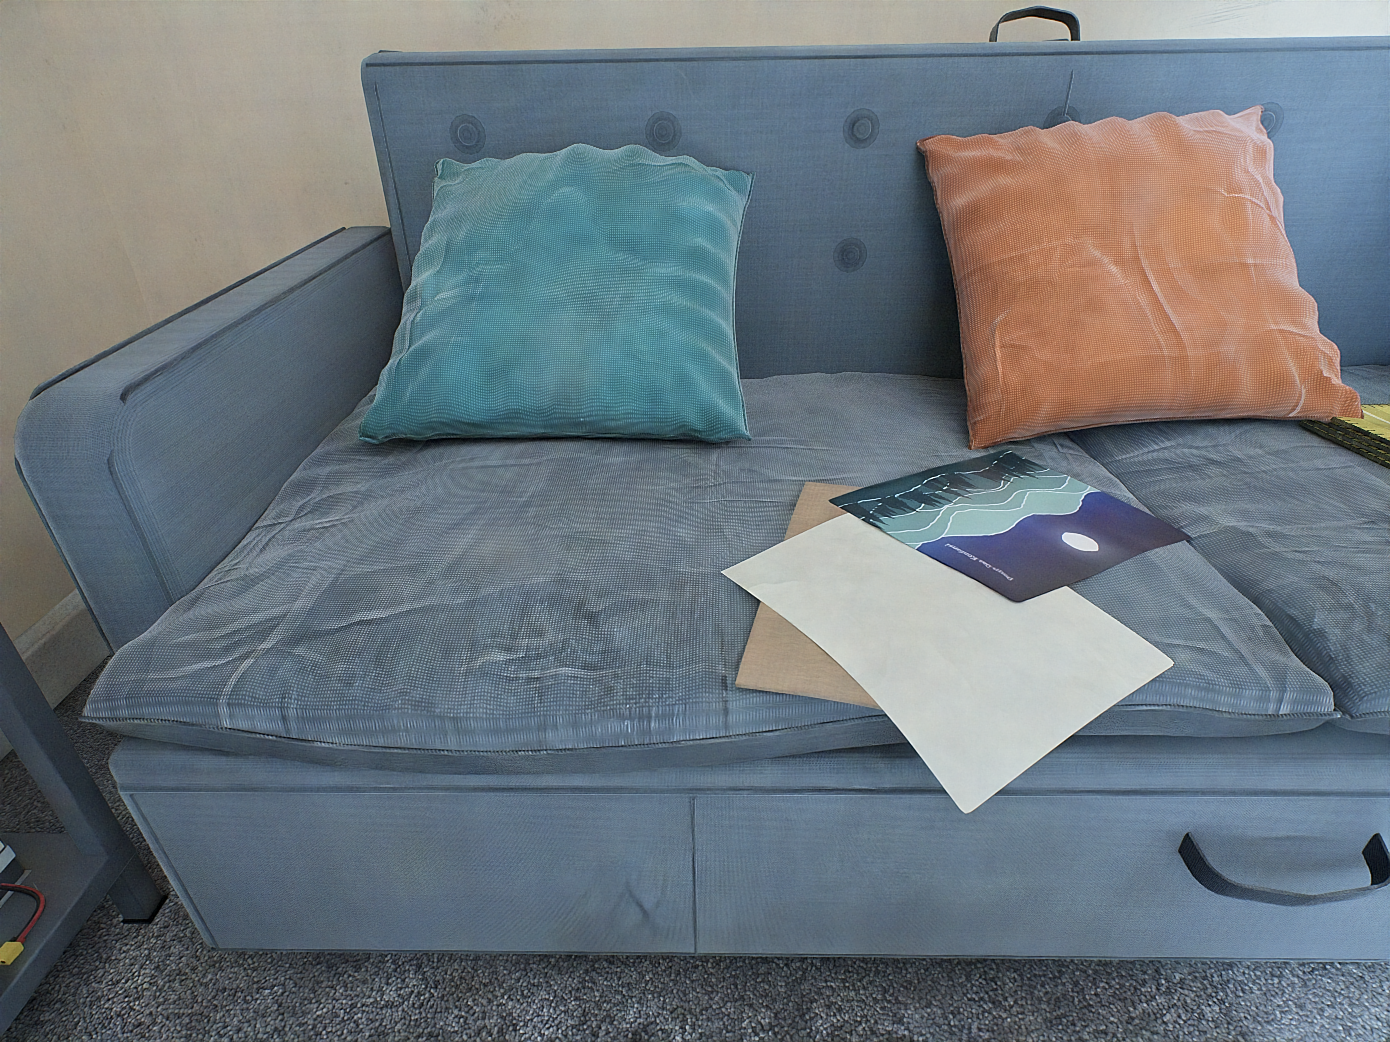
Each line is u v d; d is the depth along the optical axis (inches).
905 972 30.93
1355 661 22.64
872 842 24.89
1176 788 23.58
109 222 49.68
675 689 22.30
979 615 22.74
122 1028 29.52
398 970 31.28
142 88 46.21
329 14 44.14
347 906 27.15
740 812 24.26
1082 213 34.49
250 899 27.04
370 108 39.50
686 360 33.21
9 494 42.50
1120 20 43.62
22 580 43.29
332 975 31.15
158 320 53.42
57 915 28.76
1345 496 30.00
